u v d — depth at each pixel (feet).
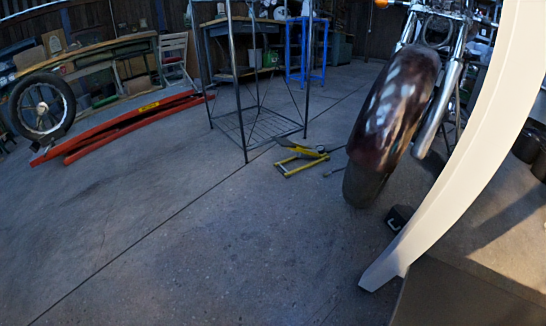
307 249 1.845
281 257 1.779
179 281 1.513
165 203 2.373
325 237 1.956
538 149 2.415
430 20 1.544
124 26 10.950
